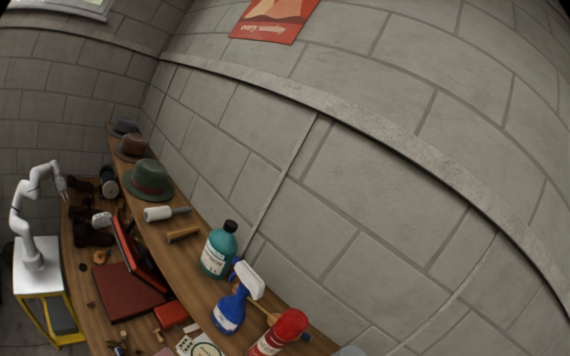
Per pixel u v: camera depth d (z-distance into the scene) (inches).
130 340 21.09
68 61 24.20
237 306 15.77
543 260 7.32
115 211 44.85
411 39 16.40
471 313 12.93
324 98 21.18
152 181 29.30
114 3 24.36
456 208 15.29
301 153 24.07
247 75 26.98
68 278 20.78
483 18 10.01
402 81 17.72
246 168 28.35
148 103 49.53
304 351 18.46
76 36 21.71
